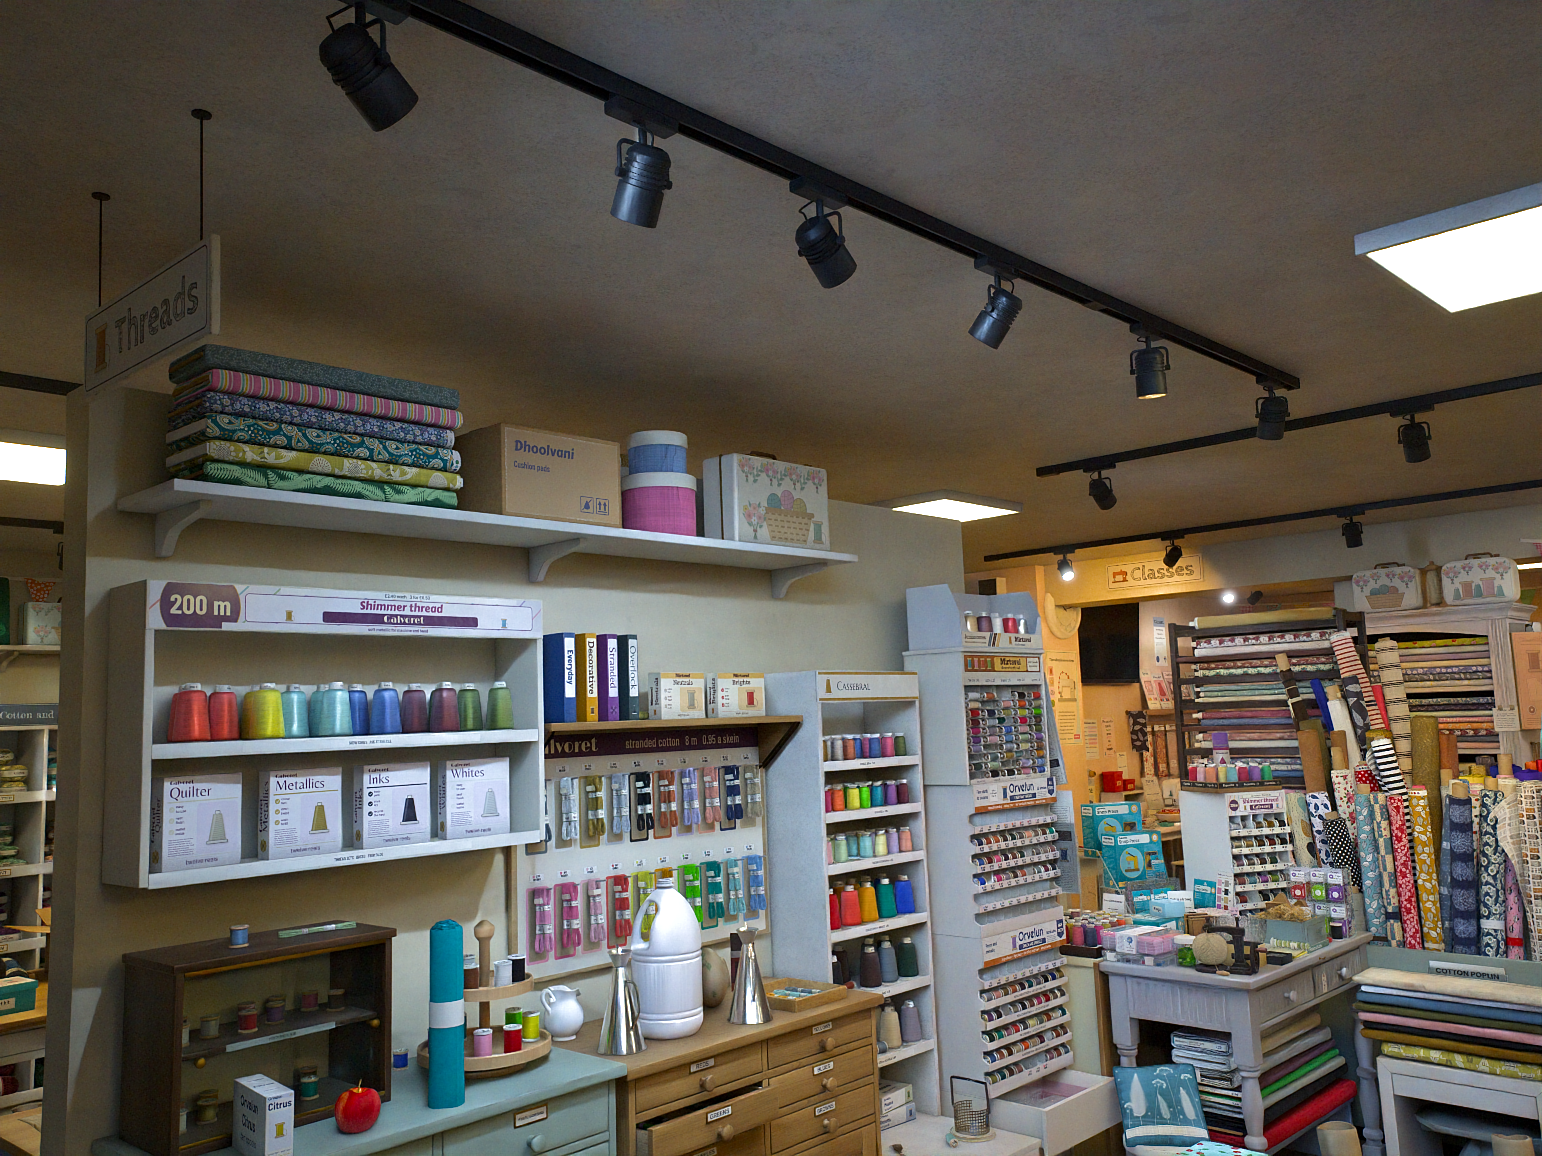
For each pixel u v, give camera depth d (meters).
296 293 2.676
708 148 2.069
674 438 3.171
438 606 2.687
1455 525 6.532
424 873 2.794
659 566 3.398
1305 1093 4.088
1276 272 2.776
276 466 2.395
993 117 2.002
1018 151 2.126
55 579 6.089
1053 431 4.249
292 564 2.647
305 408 2.449
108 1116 2.296
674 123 1.899
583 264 2.562
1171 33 1.781
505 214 2.303
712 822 3.412
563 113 1.937
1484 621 6.304
